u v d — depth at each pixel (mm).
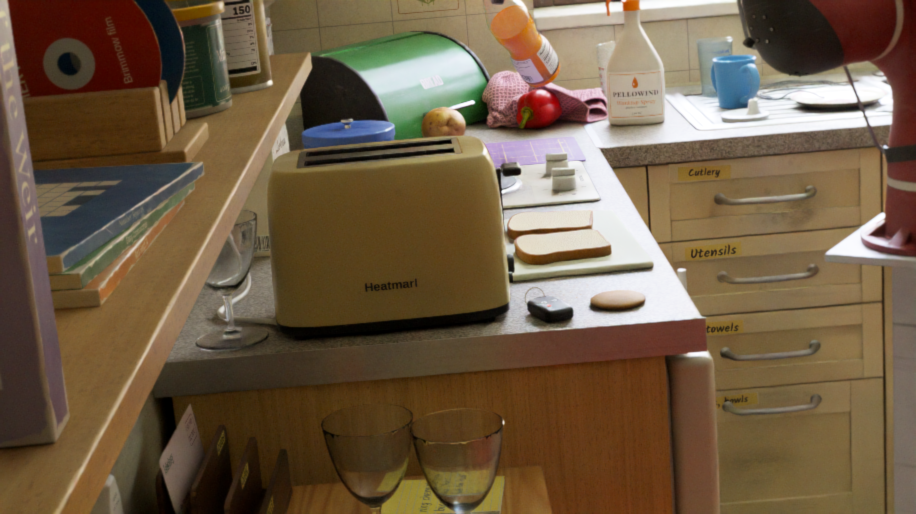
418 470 1758
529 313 1785
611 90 2879
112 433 561
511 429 1748
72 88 1025
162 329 672
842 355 2835
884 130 2710
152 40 1018
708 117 2927
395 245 1724
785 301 2799
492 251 1744
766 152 2715
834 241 2773
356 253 1724
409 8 3238
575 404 1742
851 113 2848
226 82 1250
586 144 2745
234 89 1330
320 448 1749
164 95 1040
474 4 3238
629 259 1943
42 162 1015
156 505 1697
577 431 1750
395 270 1731
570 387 1737
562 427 1748
